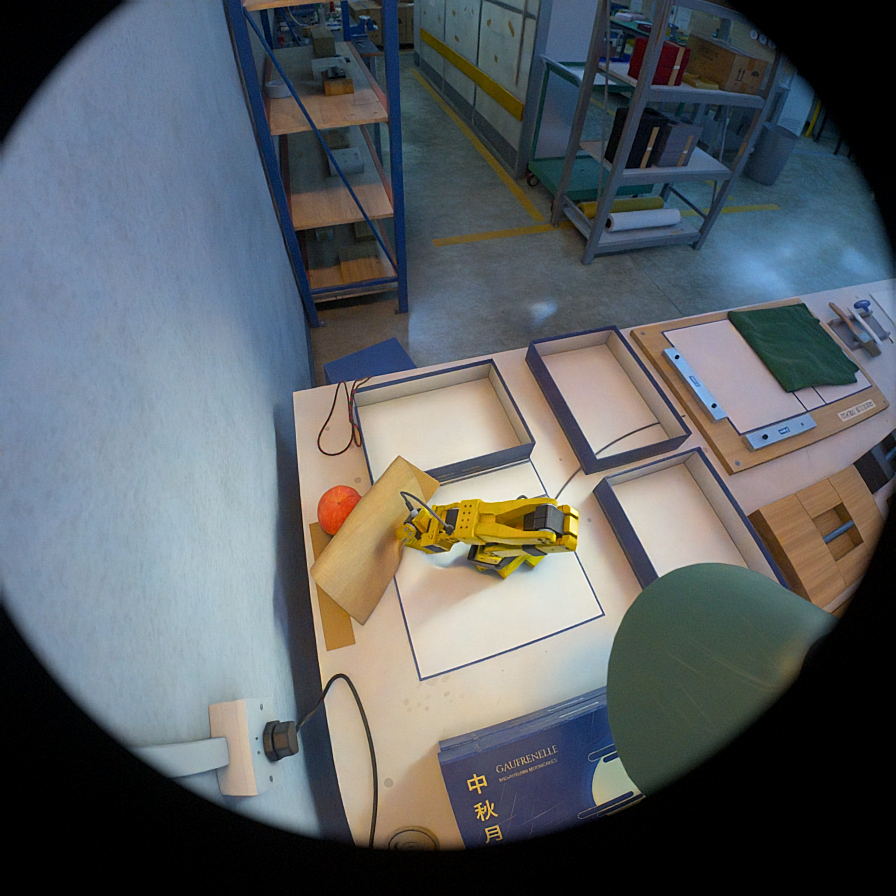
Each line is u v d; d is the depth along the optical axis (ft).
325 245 7.607
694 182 10.432
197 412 1.598
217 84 2.864
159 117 1.638
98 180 1.098
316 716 2.173
